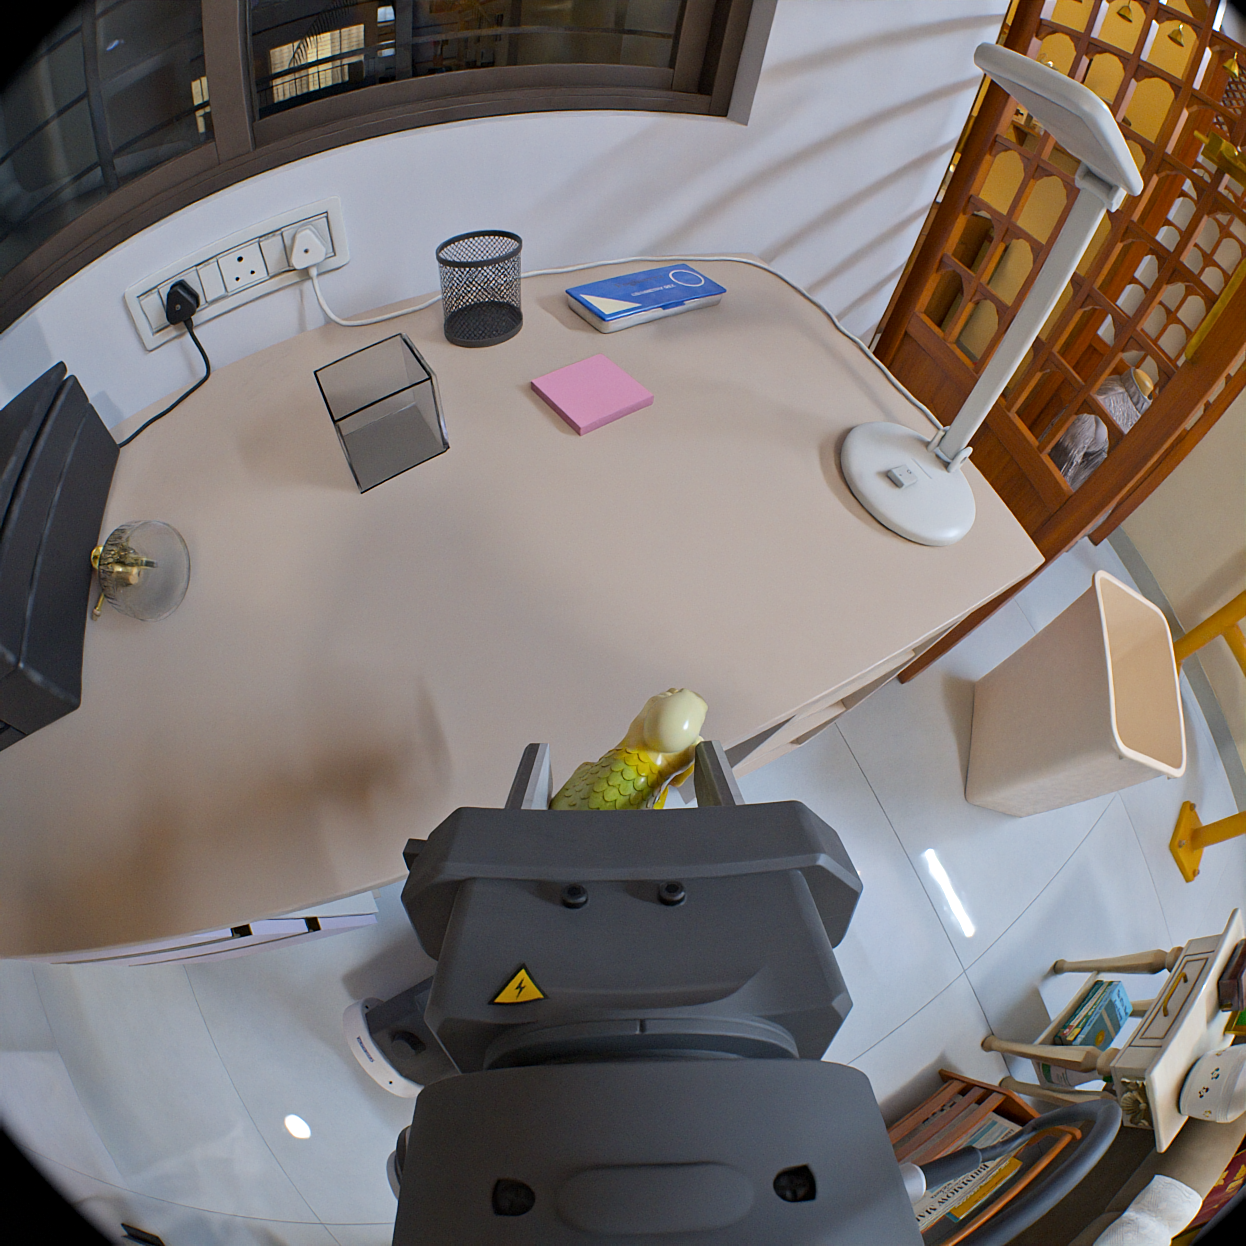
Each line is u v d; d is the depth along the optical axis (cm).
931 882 97.3
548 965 8.7
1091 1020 59.5
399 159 36.3
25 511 18.6
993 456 80.3
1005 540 43.7
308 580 32.5
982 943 90.1
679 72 43.2
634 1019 7.0
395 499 36.7
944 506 41.5
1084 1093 46.7
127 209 22.8
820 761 108.9
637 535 37.7
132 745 24.0
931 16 31.3
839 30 34.7
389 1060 52.9
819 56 38.5
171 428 37.9
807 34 35.2
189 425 38.3
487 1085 5.1
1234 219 55.3
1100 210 18.7
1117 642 92.2
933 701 119.2
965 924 92.5
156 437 37.1
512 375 44.7
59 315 22.8
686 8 34.1
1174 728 68.4
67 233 18.4
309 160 31.8
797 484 42.4
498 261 39.0
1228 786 116.4
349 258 42.8
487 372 44.7
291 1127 50.6
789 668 34.3
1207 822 108.1
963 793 108.3
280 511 34.9
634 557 36.8
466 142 38.1
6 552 16.1
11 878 14.2
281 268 38.9
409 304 49.9
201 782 24.4
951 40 35.1
